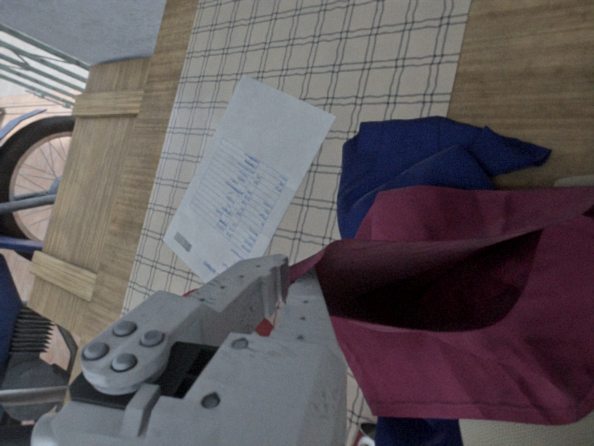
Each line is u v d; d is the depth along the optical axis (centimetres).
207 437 10.7
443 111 37.7
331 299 25.7
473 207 32.1
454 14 38.8
